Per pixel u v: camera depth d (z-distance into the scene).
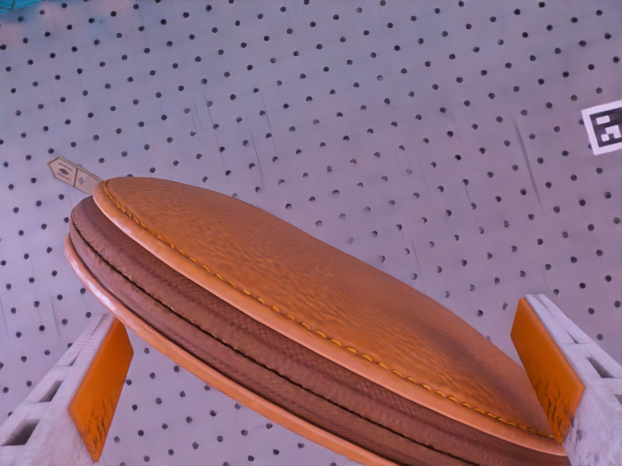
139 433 0.481
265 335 0.077
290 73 0.499
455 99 0.486
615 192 0.467
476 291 0.468
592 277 0.462
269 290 0.083
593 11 0.484
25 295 0.498
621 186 0.468
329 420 0.076
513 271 0.467
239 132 0.498
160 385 0.480
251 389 0.079
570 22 0.485
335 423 0.076
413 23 0.495
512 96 0.482
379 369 0.077
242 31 0.507
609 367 0.079
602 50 0.480
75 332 0.491
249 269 0.087
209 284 0.079
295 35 0.502
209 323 0.077
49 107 0.514
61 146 0.509
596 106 0.476
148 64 0.510
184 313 0.078
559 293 0.463
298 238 0.136
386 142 0.486
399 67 0.492
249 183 0.492
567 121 0.476
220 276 0.081
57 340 0.491
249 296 0.079
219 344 0.076
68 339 0.491
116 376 0.095
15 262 0.501
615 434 0.070
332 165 0.488
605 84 0.477
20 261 0.501
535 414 0.095
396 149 0.485
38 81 0.517
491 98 0.493
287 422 0.077
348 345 0.079
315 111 0.494
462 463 0.080
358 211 0.482
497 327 0.464
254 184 0.492
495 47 0.487
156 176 0.499
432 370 0.085
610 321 0.458
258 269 0.088
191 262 0.082
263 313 0.077
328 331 0.079
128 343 0.102
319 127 0.492
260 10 0.507
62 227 0.501
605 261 0.463
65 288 0.495
